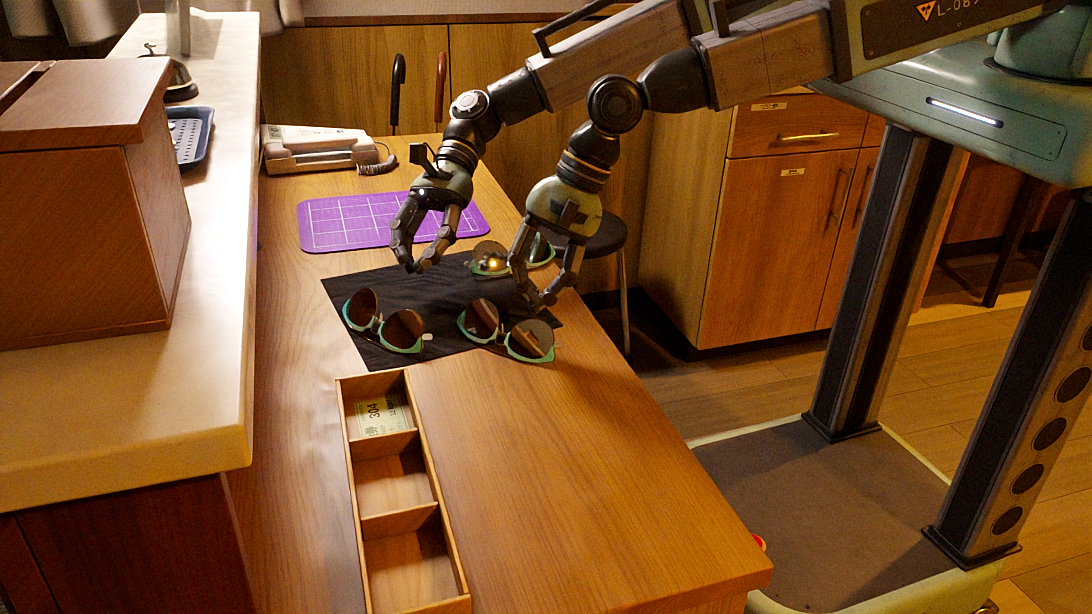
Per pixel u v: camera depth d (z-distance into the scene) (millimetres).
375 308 930
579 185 825
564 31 1993
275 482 708
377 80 1900
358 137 1456
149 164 468
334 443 759
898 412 2072
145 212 438
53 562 405
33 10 1469
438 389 844
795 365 2256
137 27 1268
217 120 832
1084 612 1517
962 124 838
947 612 1282
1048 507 1772
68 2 1466
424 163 963
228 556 443
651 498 707
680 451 767
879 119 1936
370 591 600
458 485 713
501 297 1029
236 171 698
